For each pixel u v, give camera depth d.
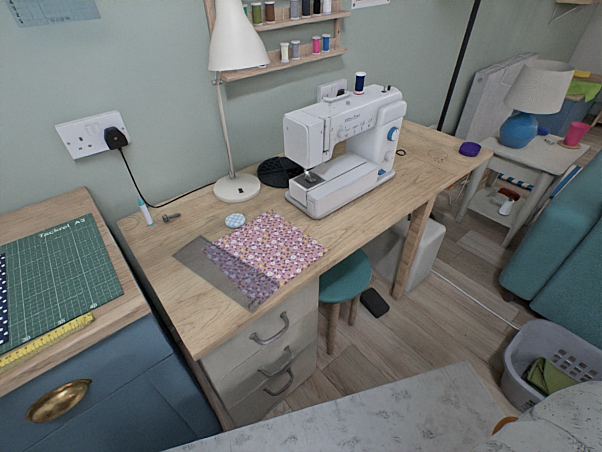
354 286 1.080
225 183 1.030
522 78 1.401
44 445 0.580
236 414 0.951
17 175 0.741
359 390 1.242
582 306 1.212
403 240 1.437
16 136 0.703
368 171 0.938
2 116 0.671
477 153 1.154
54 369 0.508
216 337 0.638
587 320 1.222
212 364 0.713
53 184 0.798
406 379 0.712
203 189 1.046
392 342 1.391
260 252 0.816
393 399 0.681
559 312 1.296
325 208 0.884
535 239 1.244
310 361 1.139
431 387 0.698
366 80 1.357
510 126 1.535
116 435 0.719
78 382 0.552
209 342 0.631
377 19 1.217
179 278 0.759
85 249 0.641
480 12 1.659
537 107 1.391
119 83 0.778
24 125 0.702
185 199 1.006
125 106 0.812
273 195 1.010
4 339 0.491
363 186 0.958
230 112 1.015
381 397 0.685
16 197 0.762
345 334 1.426
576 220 1.112
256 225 0.899
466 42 1.335
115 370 0.598
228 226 0.892
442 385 0.700
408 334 1.418
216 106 0.974
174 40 0.807
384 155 0.979
